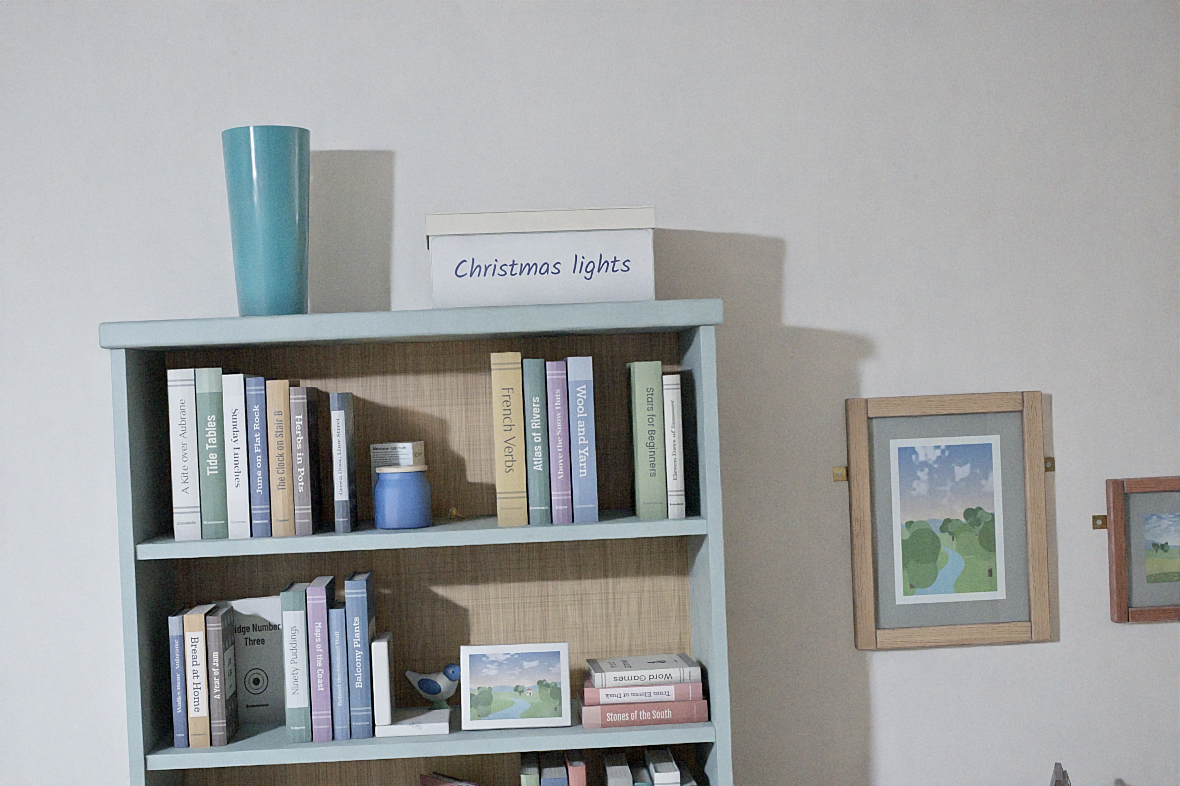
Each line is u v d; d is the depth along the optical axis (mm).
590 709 2269
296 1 2487
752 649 2529
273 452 2246
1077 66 2554
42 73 2466
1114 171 2558
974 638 2524
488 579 2484
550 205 2509
